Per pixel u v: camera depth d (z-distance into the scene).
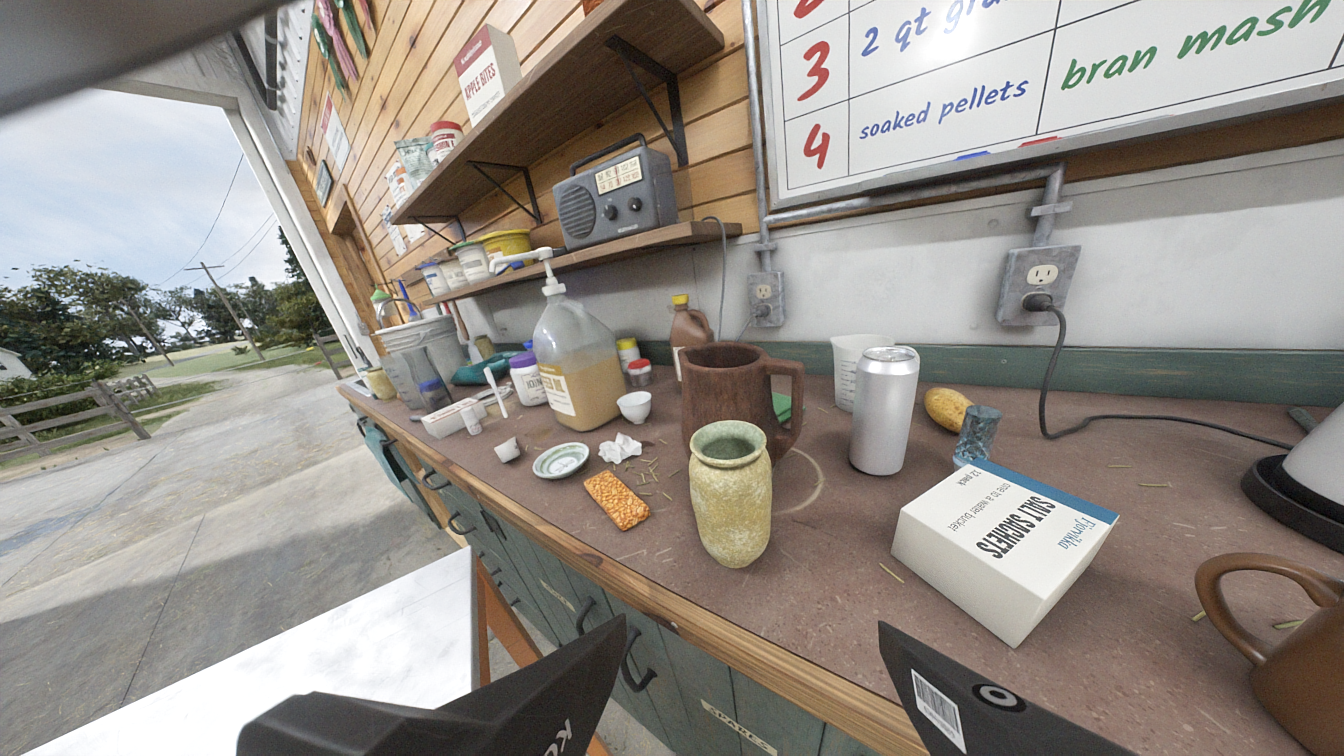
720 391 0.335
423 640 0.257
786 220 0.599
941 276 0.512
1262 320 0.332
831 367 0.676
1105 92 0.332
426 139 1.052
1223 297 0.344
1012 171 0.399
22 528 2.585
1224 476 0.270
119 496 2.963
